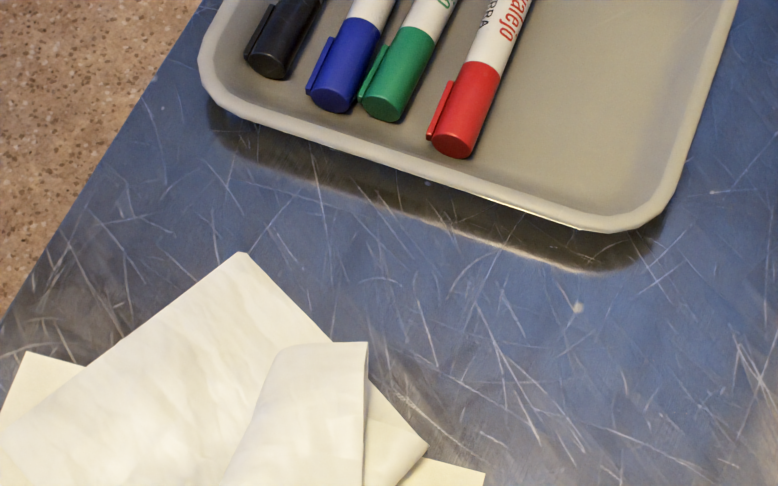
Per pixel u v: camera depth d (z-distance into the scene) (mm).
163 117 749
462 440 670
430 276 708
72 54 1859
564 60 763
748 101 755
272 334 689
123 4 1895
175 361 676
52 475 657
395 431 654
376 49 765
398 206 726
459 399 679
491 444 669
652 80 757
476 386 682
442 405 678
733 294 704
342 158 738
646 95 753
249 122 748
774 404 678
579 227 697
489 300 702
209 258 712
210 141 742
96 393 671
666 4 780
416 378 684
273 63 742
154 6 1894
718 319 698
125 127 746
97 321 696
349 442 637
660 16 776
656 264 712
